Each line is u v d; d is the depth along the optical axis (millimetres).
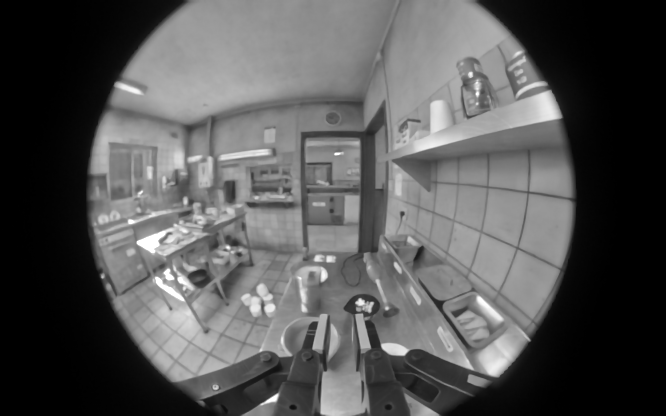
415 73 605
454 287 309
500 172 251
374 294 508
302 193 2430
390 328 334
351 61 1248
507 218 227
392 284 556
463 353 113
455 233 460
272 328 335
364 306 389
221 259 1471
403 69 723
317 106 2231
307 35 844
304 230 2518
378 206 2445
